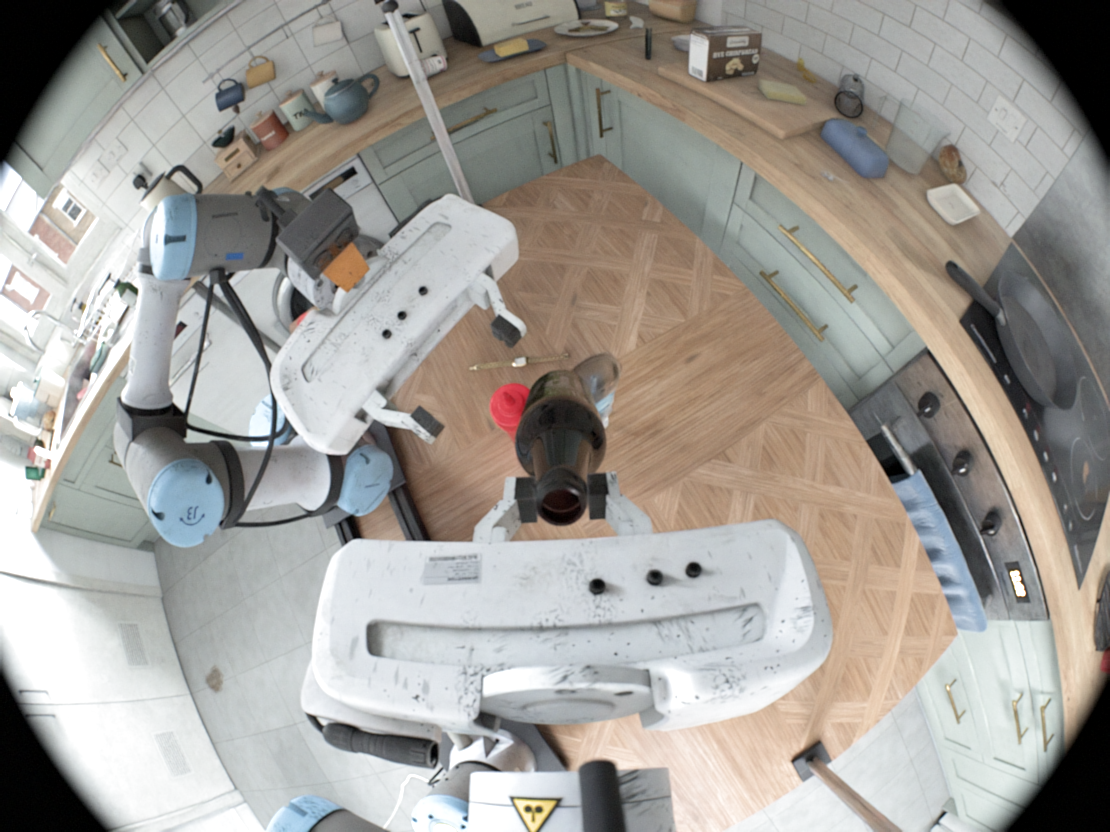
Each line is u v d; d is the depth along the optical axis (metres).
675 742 0.462
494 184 1.165
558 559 0.148
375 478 0.464
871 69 0.524
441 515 0.631
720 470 0.596
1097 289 0.232
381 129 0.769
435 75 0.835
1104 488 0.227
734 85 0.622
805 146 0.561
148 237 0.198
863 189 0.512
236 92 0.680
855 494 0.546
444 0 0.789
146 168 0.673
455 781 0.331
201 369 0.998
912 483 0.526
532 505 0.189
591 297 0.728
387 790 1.002
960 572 0.443
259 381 1.221
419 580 0.142
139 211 0.771
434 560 0.149
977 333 0.391
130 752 0.553
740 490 0.582
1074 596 0.204
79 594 0.791
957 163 0.448
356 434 0.251
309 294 0.250
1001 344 0.376
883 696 0.414
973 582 0.424
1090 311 0.273
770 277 0.757
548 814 0.066
